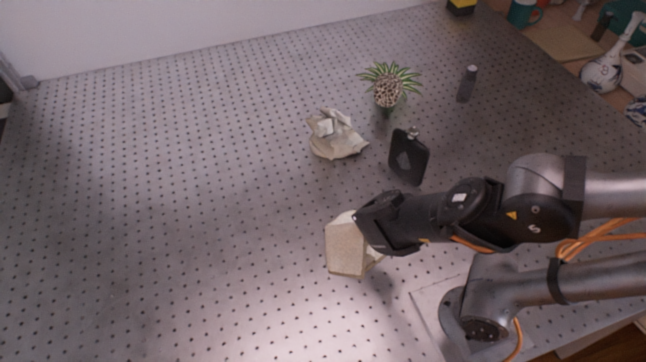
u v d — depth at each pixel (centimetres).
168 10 105.7
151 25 107.1
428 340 62.9
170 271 71.3
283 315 65.9
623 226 75.8
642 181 31.8
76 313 66.6
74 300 68.1
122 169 87.2
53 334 64.4
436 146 90.1
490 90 102.6
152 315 66.2
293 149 90.2
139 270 71.5
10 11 93.4
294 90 103.8
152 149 91.0
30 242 75.6
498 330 50.9
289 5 116.2
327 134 89.0
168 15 106.6
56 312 66.8
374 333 63.8
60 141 93.1
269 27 119.4
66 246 75.0
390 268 71.0
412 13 128.3
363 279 69.8
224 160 88.4
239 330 64.4
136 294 68.6
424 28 122.3
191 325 65.1
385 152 89.5
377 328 64.3
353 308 66.5
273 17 117.4
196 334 64.1
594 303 66.3
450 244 73.9
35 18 96.3
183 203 81.0
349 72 108.5
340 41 118.4
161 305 67.3
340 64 110.9
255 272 70.9
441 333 62.0
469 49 114.7
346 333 63.9
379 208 54.3
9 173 87.0
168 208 80.2
